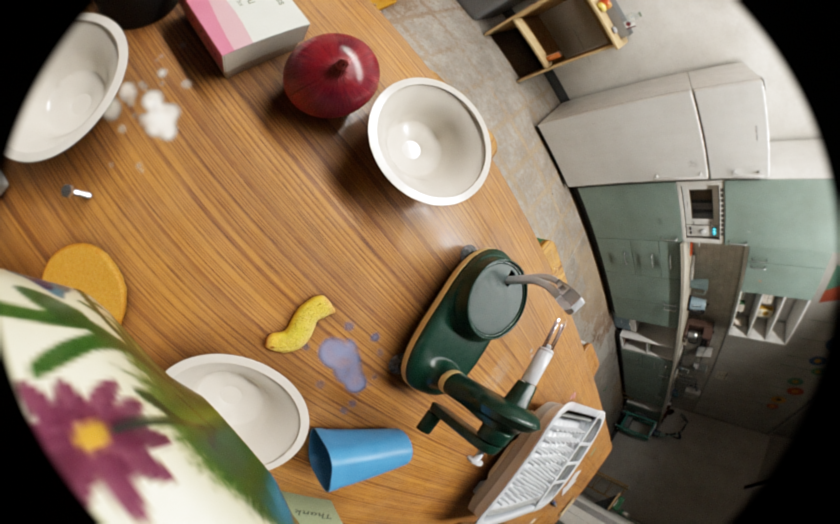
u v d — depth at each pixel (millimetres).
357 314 264
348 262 255
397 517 316
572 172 1840
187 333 182
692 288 2165
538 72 1497
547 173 1885
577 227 2165
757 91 539
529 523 638
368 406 277
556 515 809
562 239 2040
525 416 173
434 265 304
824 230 548
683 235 1471
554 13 1347
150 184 157
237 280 205
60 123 94
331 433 233
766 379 1703
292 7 155
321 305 232
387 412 290
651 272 1922
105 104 95
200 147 176
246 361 169
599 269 2489
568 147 1702
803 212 634
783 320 1301
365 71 174
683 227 1435
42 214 101
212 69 166
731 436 2429
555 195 1952
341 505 265
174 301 176
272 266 220
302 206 229
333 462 195
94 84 105
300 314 224
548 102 1886
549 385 471
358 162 250
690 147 1032
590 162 1661
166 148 160
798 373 1253
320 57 154
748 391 2036
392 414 293
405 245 284
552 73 1801
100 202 133
